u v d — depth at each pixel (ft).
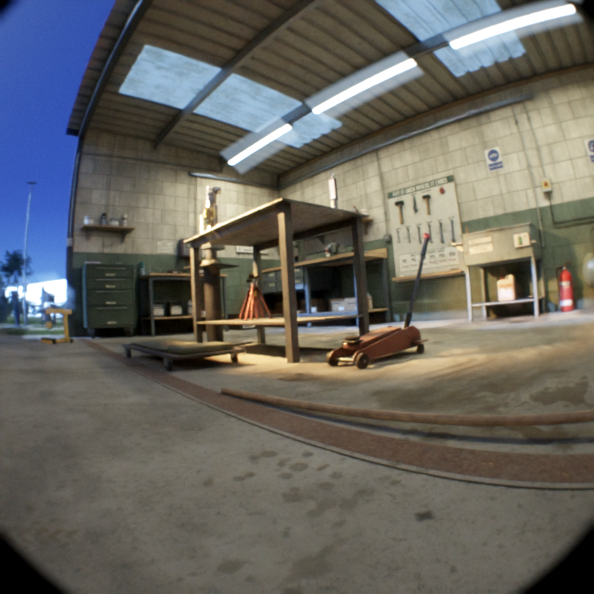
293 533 1.180
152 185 16.540
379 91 12.908
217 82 11.717
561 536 0.682
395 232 15.381
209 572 0.887
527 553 0.689
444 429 2.194
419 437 2.136
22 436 1.896
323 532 1.174
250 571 0.911
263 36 9.575
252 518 1.312
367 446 2.116
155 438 2.351
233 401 3.554
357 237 7.503
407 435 2.212
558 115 9.337
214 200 10.587
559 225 9.842
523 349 4.600
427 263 14.157
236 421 2.856
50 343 9.822
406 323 6.224
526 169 10.733
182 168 17.693
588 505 0.767
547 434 1.606
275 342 10.077
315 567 0.925
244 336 12.959
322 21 9.129
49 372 4.738
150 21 8.508
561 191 9.687
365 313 7.388
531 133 10.373
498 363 4.012
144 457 1.963
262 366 5.863
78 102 12.181
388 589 0.746
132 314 13.923
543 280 10.220
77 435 2.187
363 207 16.837
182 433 2.508
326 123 15.696
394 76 11.934
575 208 9.284
